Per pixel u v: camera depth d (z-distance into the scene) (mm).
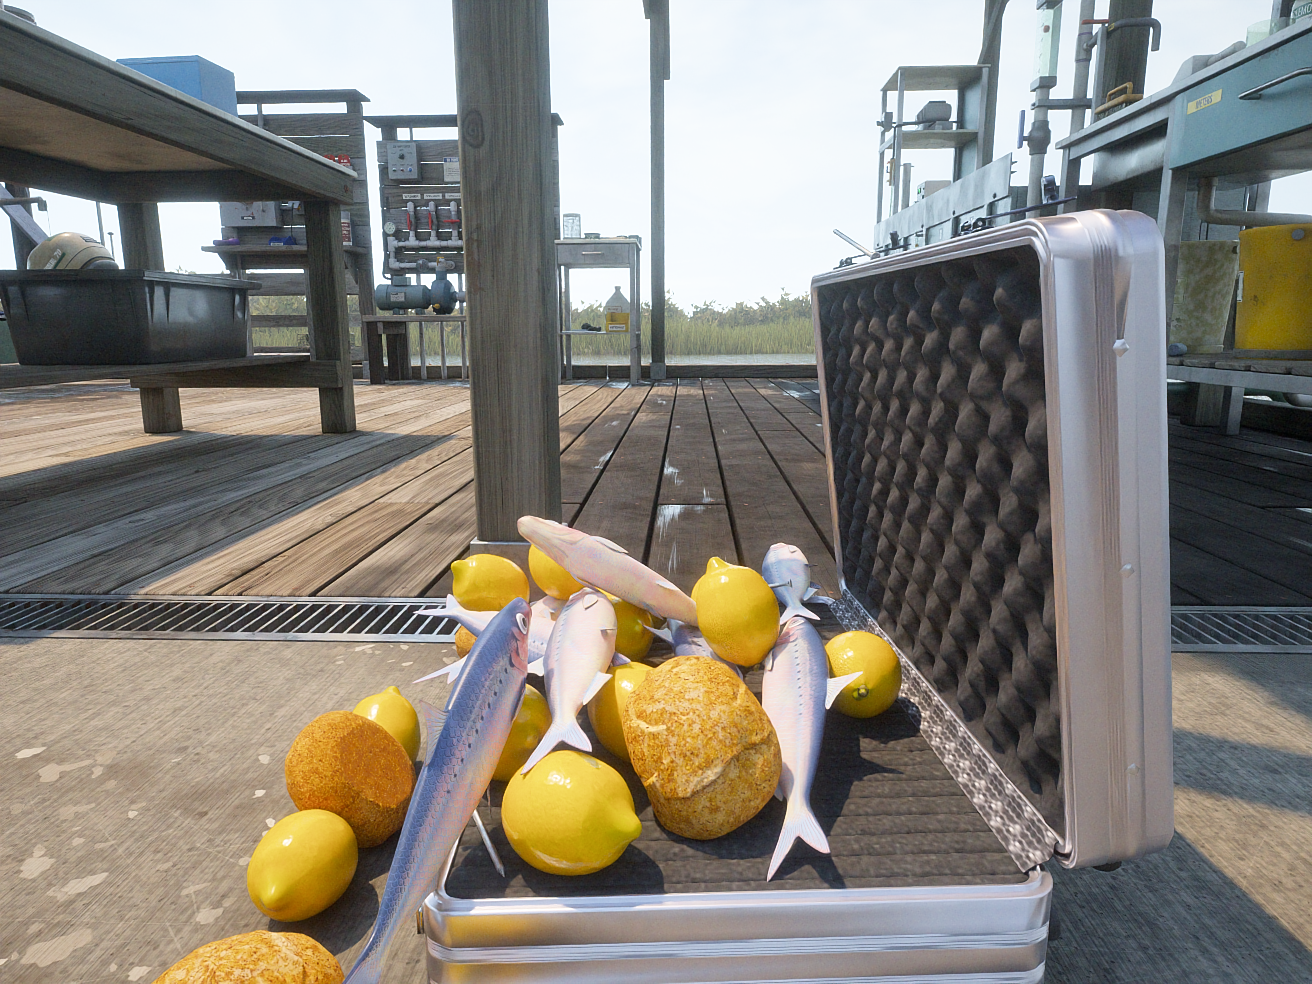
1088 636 374
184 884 527
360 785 544
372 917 497
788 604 775
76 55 1483
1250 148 1678
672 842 446
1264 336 1832
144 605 1064
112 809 609
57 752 692
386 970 456
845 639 582
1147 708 383
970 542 499
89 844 568
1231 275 2128
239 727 733
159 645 923
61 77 1446
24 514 1576
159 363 2063
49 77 1419
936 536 551
